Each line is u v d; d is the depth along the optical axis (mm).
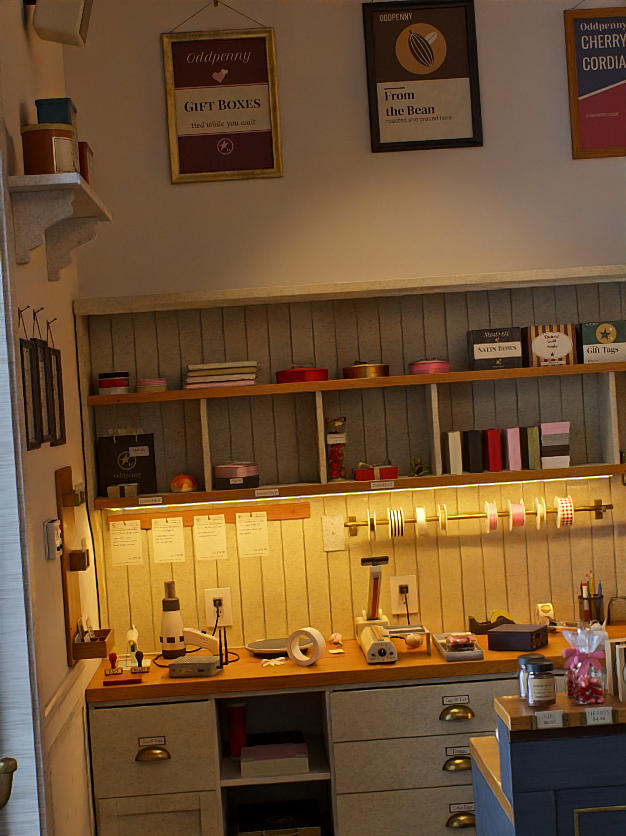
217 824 4608
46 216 3794
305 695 5170
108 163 5134
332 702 4613
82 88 5127
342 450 5053
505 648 4769
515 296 5170
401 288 4934
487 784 3363
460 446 5010
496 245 5180
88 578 4876
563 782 3012
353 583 5167
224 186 5148
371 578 4741
